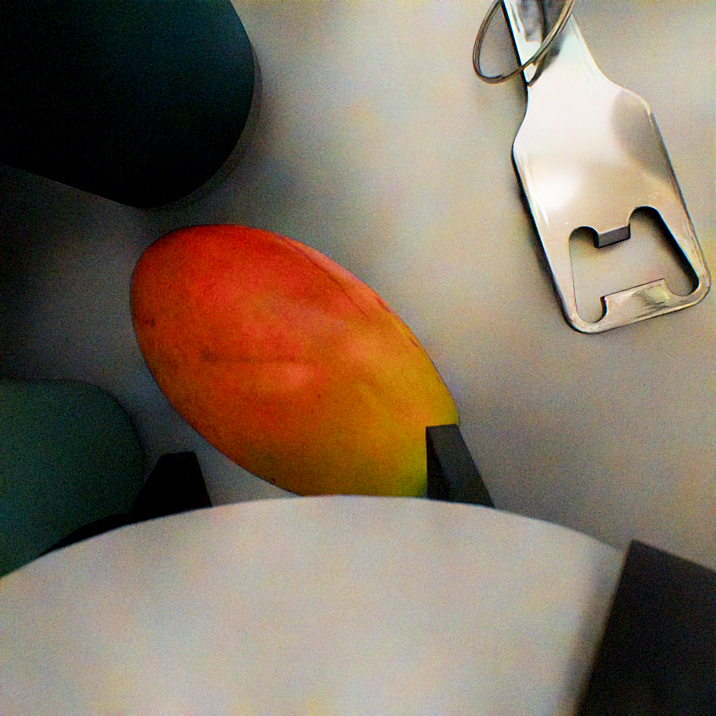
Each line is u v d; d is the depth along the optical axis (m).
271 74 0.125
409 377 0.076
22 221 0.154
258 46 0.127
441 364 0.108
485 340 0.105
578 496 0.098
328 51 0.120
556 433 0.100
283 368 0.071
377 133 0.115
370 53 0.116
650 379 0.095
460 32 0.109
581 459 0.098
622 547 0.095
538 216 0.096
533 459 0.101
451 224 0.109
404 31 0.114
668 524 0.093
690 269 0.091
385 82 0.115
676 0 0.095
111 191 0.114
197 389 0.075
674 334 0.093
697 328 0.092
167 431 0.132
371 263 0.114
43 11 0.066
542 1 0.096
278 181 0.124
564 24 0.087
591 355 0.098
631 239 0.096
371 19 0.117
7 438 0.097
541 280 0.102
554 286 0.096
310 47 0.122
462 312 0.107
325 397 0.071
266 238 0.083
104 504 0.117
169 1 0.083
